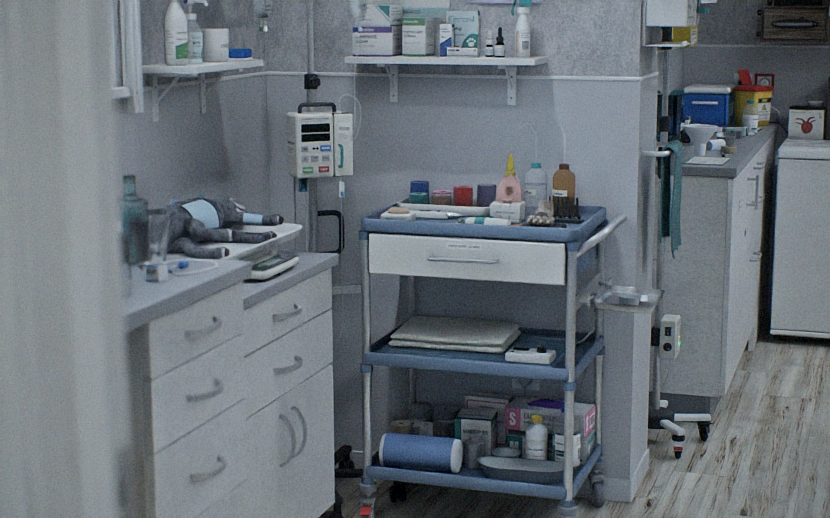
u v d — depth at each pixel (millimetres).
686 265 4799
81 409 1301
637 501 4134
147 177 3608
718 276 4770
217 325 2890
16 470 1247
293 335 3509
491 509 4075
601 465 4068
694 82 6425
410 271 3734
